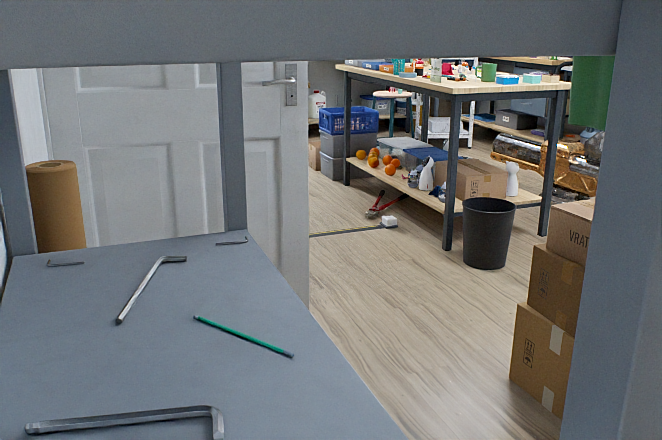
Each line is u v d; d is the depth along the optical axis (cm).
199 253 98.5
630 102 24.6
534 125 598.4
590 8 24.3
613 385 27.1
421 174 376.7
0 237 93.0
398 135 668.0
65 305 80.6
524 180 488.8
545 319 200.9
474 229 310.8
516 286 297.0
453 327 257.7
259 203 231.2
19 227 96.0
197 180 221.6
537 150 424.8
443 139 648.2
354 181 482.7
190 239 104.6
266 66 216.8
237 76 101.6
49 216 103.1
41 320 76.5
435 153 409.8
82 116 204.0
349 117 454.7
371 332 253.4
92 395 61.5
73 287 85.9
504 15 23.0
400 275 309.1
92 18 18.0
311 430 56.6
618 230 25.9
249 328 75.1
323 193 449.9
